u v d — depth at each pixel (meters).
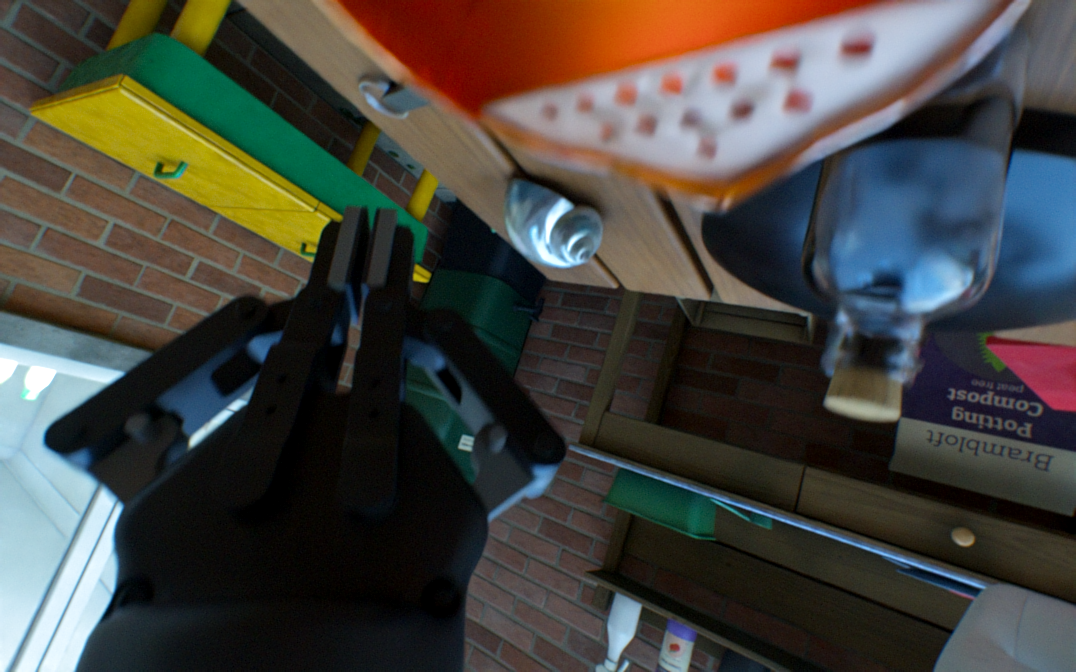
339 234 0.170
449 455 0.136
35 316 1.281
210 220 1.565
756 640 1.469
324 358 0.146
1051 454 1.087
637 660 1.640
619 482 1.473
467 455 1.962
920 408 1.227
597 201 0.284
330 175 1.243
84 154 1.305
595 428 1.421
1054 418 1.101
